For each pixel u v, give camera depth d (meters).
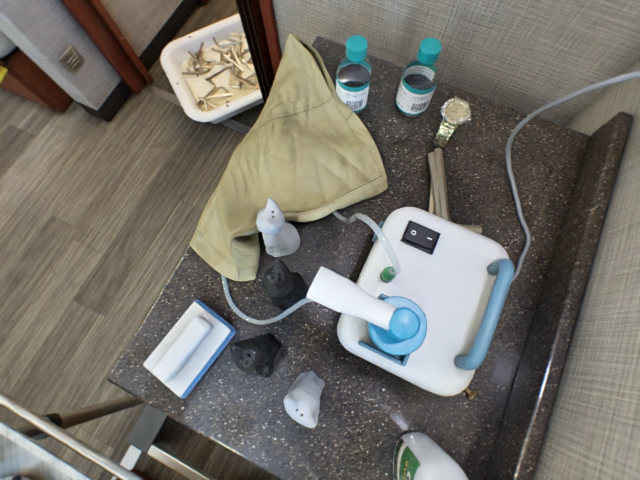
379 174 0.486
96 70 1.416
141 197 1.468
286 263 0.475
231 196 0.486
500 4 0.548
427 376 0.335
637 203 0.385
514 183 0.493
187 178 1.490
